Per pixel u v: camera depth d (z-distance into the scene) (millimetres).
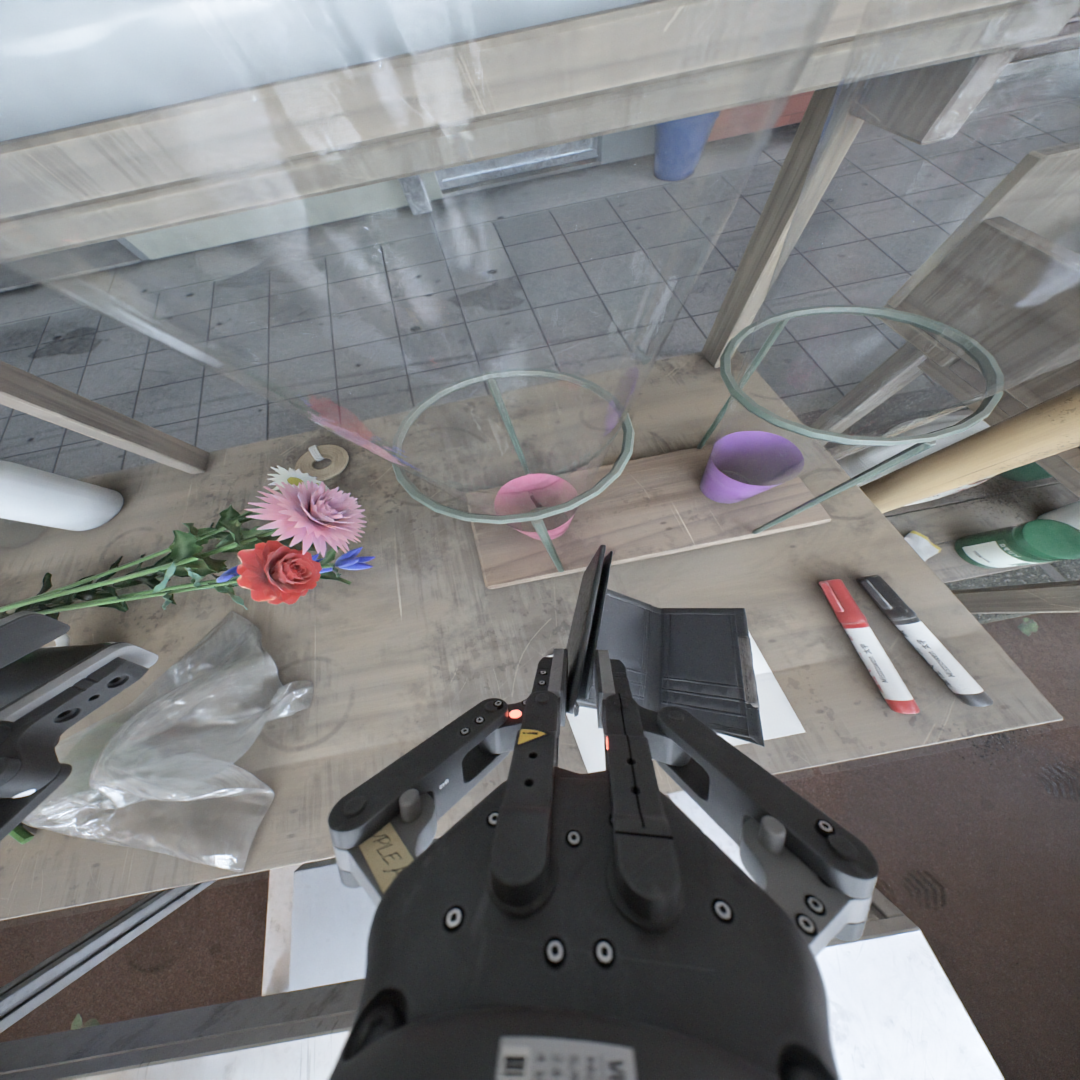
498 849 72
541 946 61
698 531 346
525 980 57
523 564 349
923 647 281
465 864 75
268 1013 337
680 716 117
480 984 57
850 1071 271
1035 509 779
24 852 292
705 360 470
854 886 71
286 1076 298
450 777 104
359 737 305
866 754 265
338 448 456
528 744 102
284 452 472
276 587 284
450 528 392
